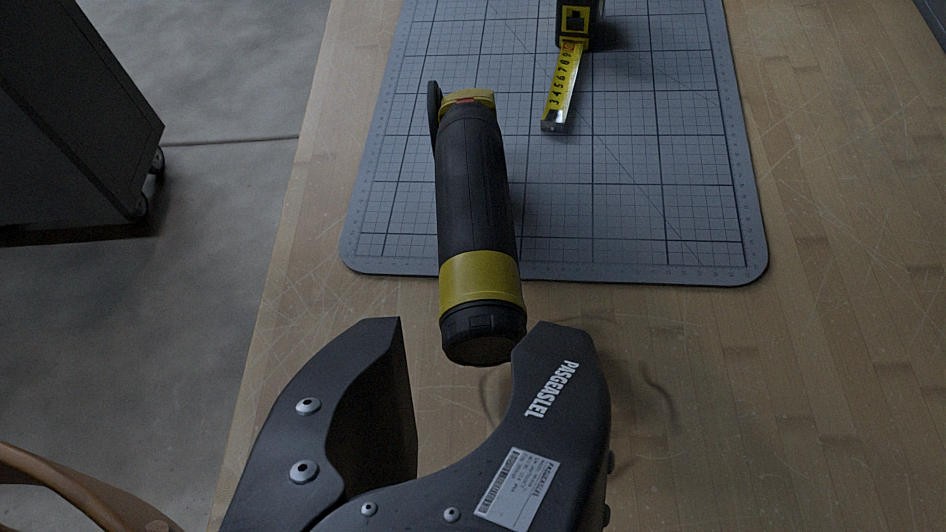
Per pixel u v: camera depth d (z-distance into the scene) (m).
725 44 0.525
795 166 0.451
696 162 0.459
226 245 1.697
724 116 0.481
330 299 0.432
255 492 0.128
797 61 0.509
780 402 0.359
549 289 0.417
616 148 0.475
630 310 0.402
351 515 0.122
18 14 1.285
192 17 2.319
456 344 0.264
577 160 0.473
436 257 0.438
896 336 0.373
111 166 1.549
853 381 0.361
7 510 1.355
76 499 0.491
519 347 0.174
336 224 0.468
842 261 0.404
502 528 0.117
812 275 0.401
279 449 0.138
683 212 0.436
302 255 0.456
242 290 1.608
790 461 0.341
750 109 0.486
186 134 1.964
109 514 0.487
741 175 0.448
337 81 0.560
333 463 0.145
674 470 0.345
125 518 0.492
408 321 0.416
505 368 0.389
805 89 0.491
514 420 0.142
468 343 0.265
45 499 1.359
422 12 0.597
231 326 1.551
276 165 1.844
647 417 0.363
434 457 0.364
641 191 0.450
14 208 1.592
